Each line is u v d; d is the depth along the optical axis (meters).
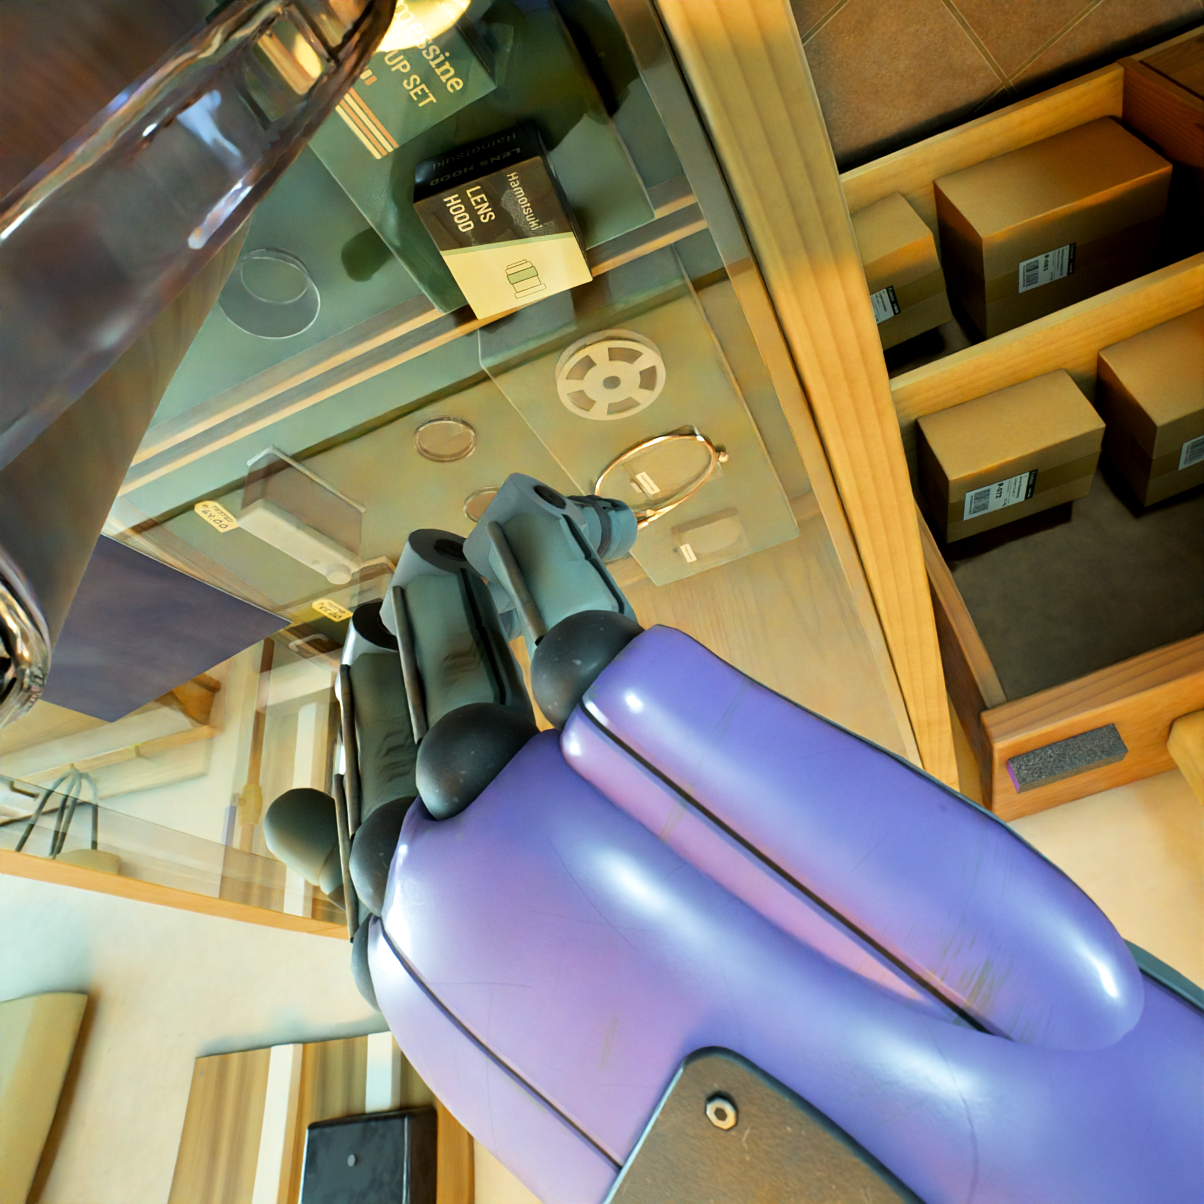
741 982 0.067
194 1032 1.079
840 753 0.075
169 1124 1.008
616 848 0.076
